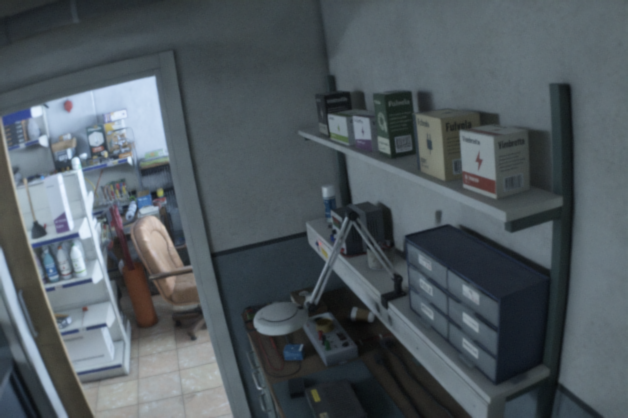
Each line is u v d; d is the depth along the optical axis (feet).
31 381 7.206
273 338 7.119
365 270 5.910
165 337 13.356
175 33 6.693
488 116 3.977
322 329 6.761
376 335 6.836
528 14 3.135
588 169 2.975
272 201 7.805
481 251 4.102
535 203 3.062
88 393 10.869
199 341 12.989
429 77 4.755
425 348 4.395
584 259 3.178
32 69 6.133
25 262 7.214
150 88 18.024
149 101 18.143
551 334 3.492
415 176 4.111
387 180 6.370
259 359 6.625
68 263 10.595
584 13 2.613
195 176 7.337
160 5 6.509
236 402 8.494
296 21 7.182
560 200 3.116
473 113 3.737
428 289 4.392
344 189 7.851
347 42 6.567
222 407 10.157
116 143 17.060
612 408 3.002
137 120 18.183
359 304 7.769
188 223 7.470
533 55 3.225
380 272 5.800
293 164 7.756
